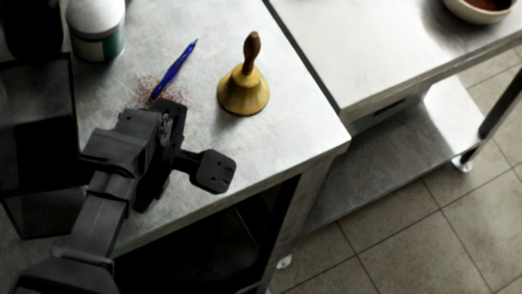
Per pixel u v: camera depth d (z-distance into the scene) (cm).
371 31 122.1
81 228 68.3
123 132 80.0
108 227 69.1
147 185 94.5
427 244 203.2
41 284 61.7
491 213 209.7
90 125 108.7
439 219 207.1
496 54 130.7
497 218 209.1
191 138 109.5
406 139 194.7
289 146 110.6
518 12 128.5
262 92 112.1
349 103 115.1
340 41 120.4
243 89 108.9
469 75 231.5
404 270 198.9
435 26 124.3
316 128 112.5
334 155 114.8
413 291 196.4
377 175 188.9
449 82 204.8
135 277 170.0
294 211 135.0
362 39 121.1
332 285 195.0
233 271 173.3
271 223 144.9
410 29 123.3
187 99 112.4
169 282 170.4
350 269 197.6
